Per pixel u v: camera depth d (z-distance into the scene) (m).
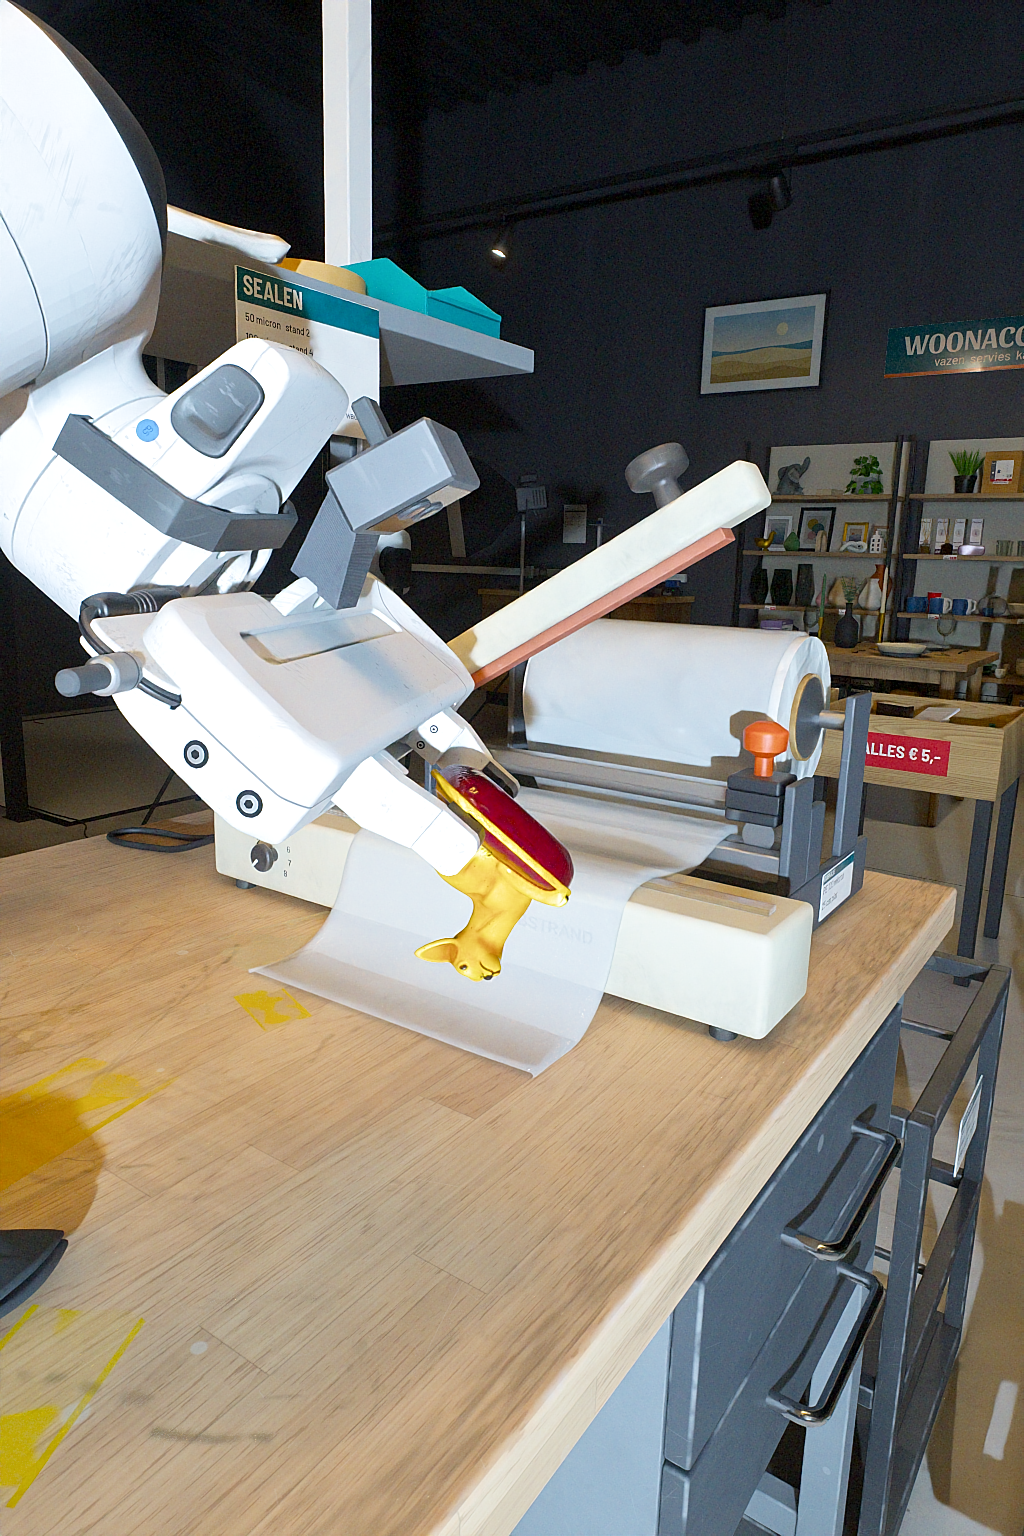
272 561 8.281
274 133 7.710
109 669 0.262
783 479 6.597
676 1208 0.455
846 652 4.656
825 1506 1.022
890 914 0.845
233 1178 0.467
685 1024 0.635
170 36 6.841
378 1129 0.510
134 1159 0.480
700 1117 0.529
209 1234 0.429
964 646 6.325
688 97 6.802
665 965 0.625
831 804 4.879
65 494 0.330
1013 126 5.757
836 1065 0.629
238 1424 0.337
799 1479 1.237
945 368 6.142
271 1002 0.647
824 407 6.601
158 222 0.303
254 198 7.641
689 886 0.657
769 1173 0.539
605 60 7.002
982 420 6.079
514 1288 0.402
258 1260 0.414
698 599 7.322
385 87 7.600
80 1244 0.421
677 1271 0.440
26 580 6.579
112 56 6.571
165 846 0.952
